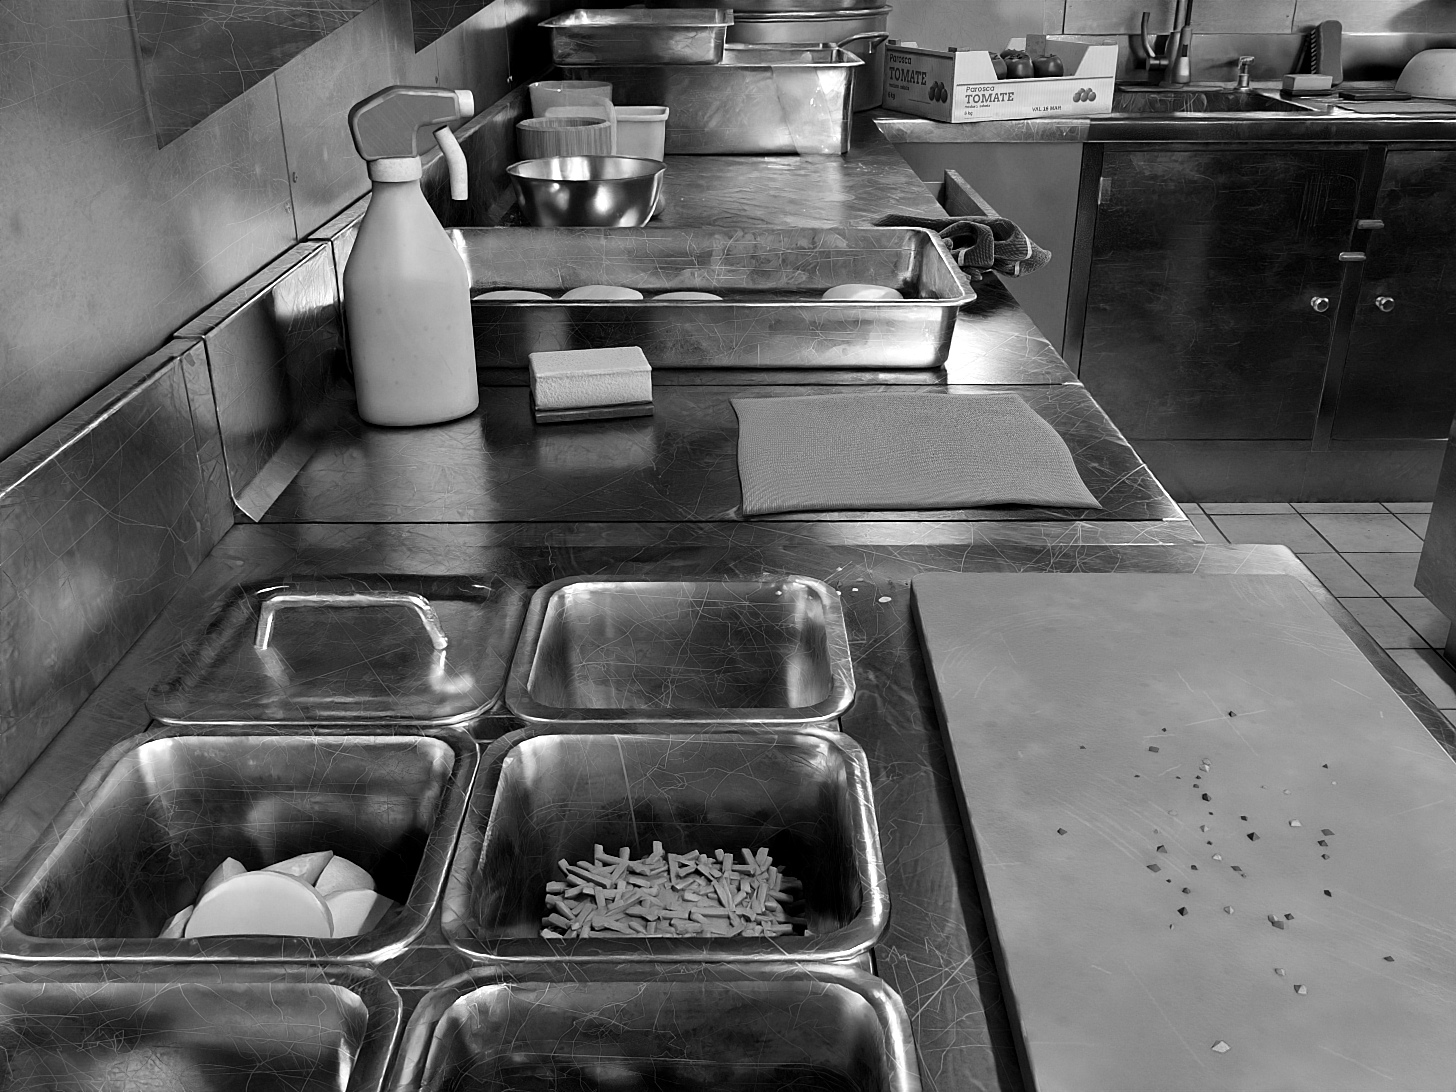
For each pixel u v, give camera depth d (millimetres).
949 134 2790
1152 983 463
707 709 651
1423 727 612
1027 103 2758
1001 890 508
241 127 940
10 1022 485
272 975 486
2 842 563
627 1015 485
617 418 1056
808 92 2276
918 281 1399
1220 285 2947
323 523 870
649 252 1417
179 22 768
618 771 636
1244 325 2985
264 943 501
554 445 1000
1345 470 3183
